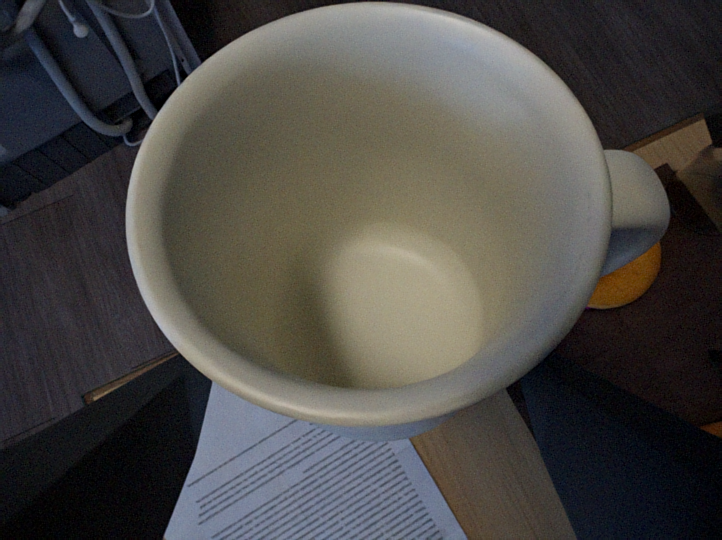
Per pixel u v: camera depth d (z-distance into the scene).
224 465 0.446
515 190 0.115
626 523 0.076
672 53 1.368
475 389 0.077
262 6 1.443
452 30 0.106
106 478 0.071
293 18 0.107
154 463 0.084
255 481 0.442
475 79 0.109
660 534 0.069
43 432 0.071
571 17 1.405
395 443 0.447
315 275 0.179
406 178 0.151
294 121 0.123
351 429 0.121
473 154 0.124
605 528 0.081
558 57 1.375
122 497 0.075
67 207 1.307
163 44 1.147
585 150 0.093
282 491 0.439
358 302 0.175
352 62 0.115
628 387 0.452
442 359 0.166
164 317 0.083
